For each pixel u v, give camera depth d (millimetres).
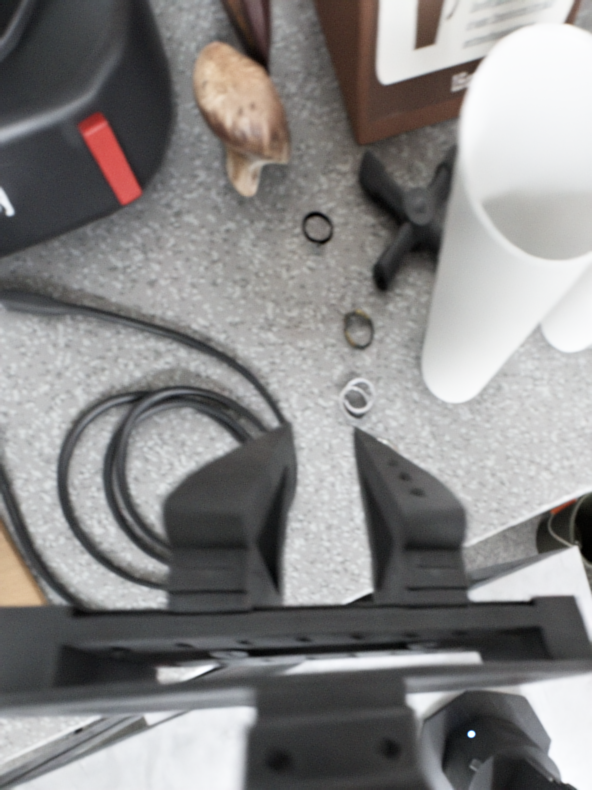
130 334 165
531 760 314
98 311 157
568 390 195
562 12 146
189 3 150
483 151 113
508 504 201
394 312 178
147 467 175
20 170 128
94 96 122
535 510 204
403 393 185
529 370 191
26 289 158
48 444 168
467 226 104
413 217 161
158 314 166
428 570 74
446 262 122
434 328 150
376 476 89
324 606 71
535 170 120
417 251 175
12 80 116
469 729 367
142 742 348
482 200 128
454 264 118
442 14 134
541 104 106
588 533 1128
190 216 161
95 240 158
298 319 173
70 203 142
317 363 177
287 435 102
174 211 160
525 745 313
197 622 63
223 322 169
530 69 99
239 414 176
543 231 132
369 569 197
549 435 198
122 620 61
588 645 75
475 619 73
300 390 178
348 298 175
